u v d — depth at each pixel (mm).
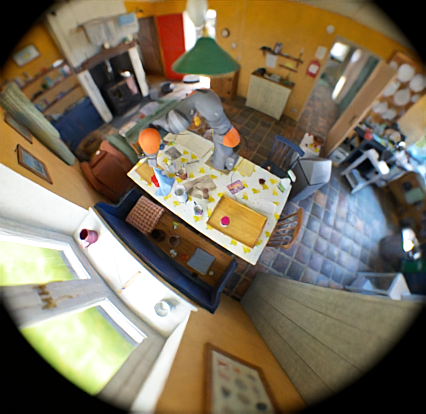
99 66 2199
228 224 1177
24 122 703
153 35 2881
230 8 1712
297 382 263
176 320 602
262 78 2405
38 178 508
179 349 299
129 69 2781
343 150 2110
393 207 2013
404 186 1758
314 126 3007
